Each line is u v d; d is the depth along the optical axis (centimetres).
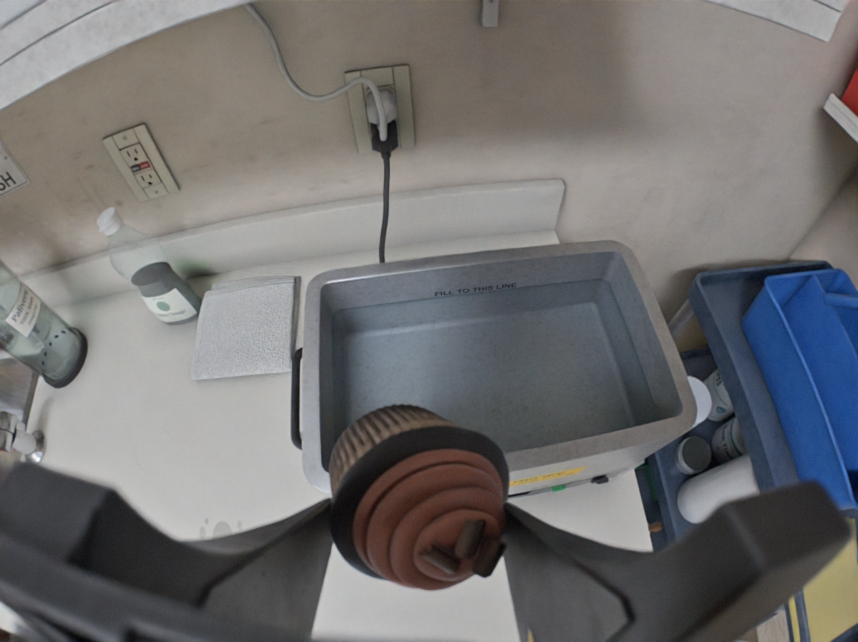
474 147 51.0
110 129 37.9
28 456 43.4
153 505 42.5
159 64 33.4
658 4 33.9
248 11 31.5
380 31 36.3
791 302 58.3
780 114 45.9
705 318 61.2
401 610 37.2
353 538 12.1
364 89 41.6
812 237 72.2
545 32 37.8
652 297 33.8
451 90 43.6
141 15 9.2
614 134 50.5
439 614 36.9
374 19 35.0
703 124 48.7
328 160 49.7
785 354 49.6
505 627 35.9
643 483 112.2
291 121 43.9
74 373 51.4
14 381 57.3
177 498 43.2
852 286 52.1
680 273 81.8
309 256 61.5
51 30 8.1
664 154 53.7
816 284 51.5
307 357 31.8
